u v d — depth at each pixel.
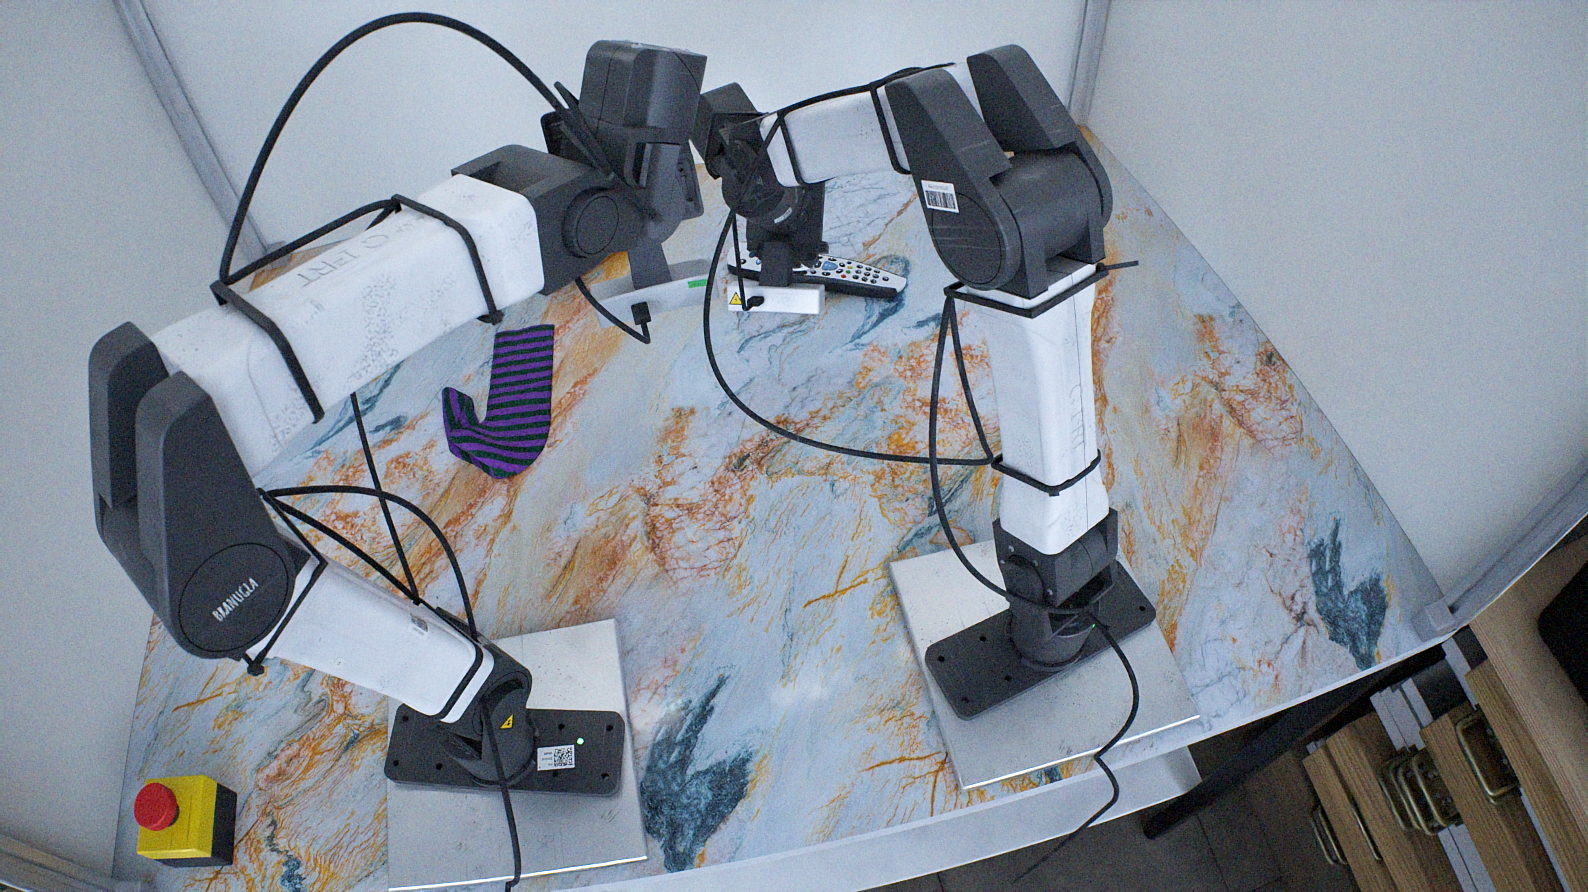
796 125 0.555
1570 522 0.488
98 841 0.559
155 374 0.292
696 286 0.590
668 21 0.990
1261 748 0.952
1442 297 0.613
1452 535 0.645
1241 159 0.860
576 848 0.581
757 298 0.762
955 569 0.716
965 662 0.650
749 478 0.808
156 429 0.252
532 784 0.604
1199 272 0.971
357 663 0.415
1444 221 0.590
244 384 0.287
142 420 0.258
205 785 0.574
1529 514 0.524
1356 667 0.632
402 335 0.358
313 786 0.625
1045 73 1.147
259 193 1.029
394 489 0.825
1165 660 0.645
